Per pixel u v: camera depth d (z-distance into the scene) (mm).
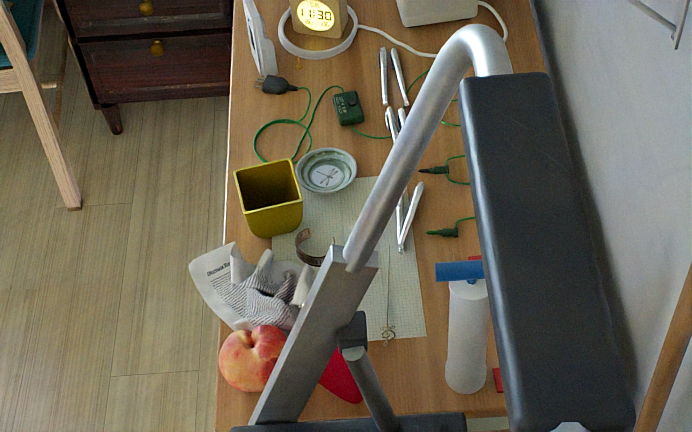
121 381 2190
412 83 1691
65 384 2194
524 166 589
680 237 1134
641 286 1309
